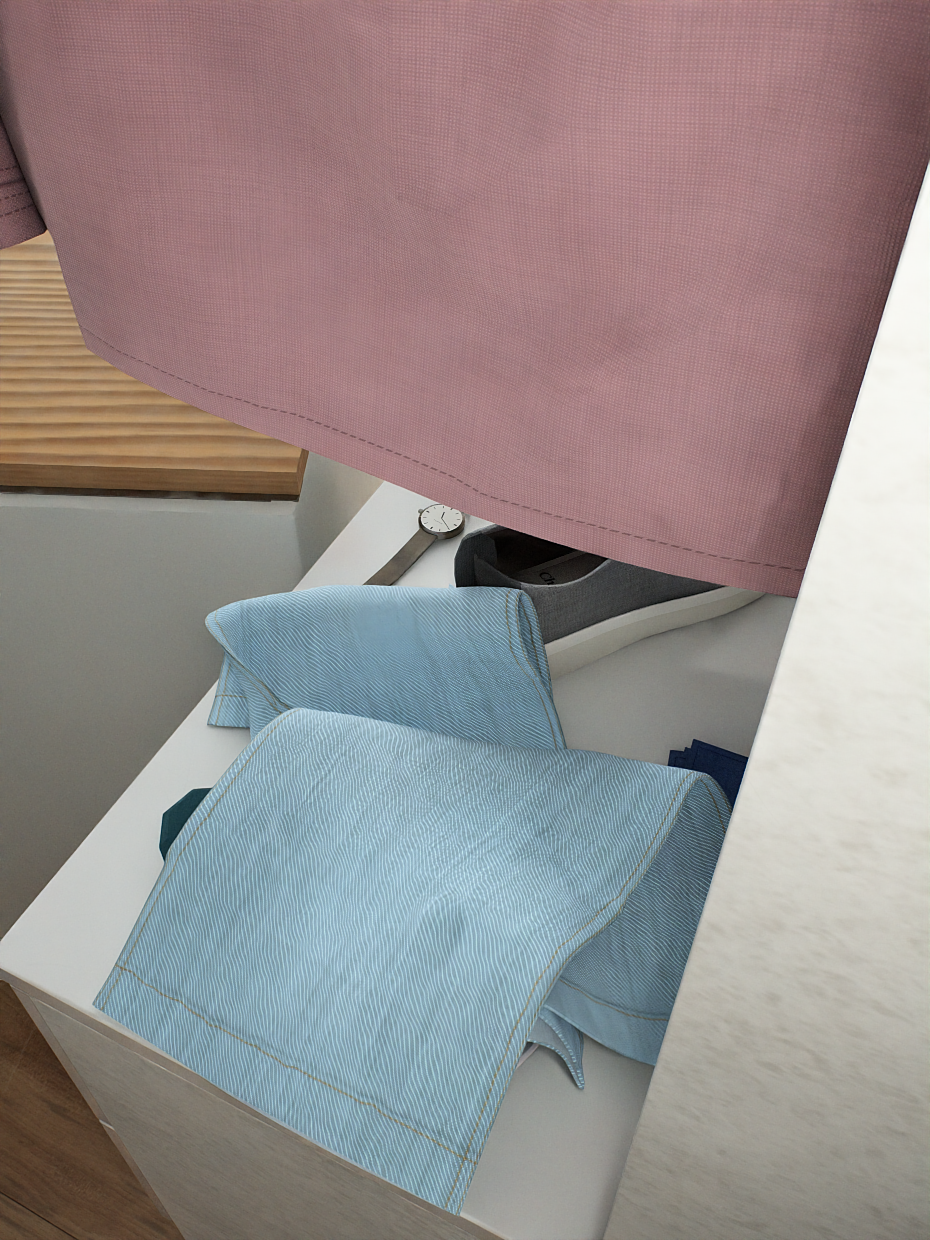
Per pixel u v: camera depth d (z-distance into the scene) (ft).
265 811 1.866
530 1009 1.526
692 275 1.117
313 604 2.197
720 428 1.185
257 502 2.597
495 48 1.079
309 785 1.891
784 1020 0.838
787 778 0.656
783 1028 0.846
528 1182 1.615
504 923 1.617
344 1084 1.560
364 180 1.262
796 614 0.570
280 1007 1.679
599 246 1.138
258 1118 1.737
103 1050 1.904
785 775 0.655
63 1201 3.916
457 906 1.648
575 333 1.232
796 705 0.612
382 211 1.264
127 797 2.063
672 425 1.211
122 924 1.892
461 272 1.248
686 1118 1.031
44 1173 3.978
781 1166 1.008
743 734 2.154
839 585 0.545
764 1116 0.957
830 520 0.522
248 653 2.175
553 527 1.385
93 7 1.214
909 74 0.902
